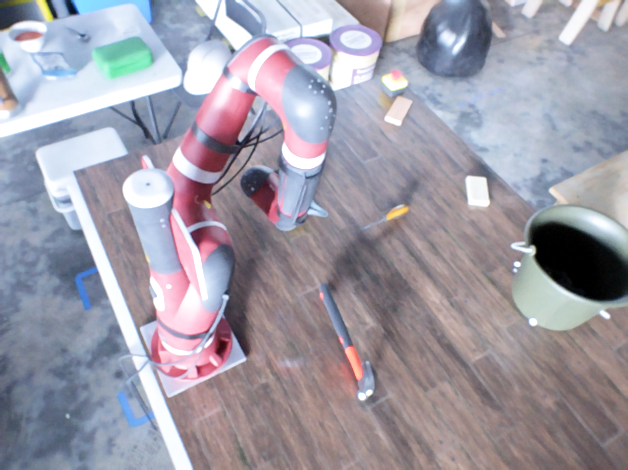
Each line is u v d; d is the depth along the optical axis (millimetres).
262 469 1175
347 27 3058
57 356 2103
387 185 1736
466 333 1418
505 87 3405
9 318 2190
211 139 1060
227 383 1291
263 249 1545
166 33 3529
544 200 2808
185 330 1139
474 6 3143
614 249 1398
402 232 1618
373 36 3018
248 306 1425
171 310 1099
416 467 1199
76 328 2182
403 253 1569
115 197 1629
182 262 970
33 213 2533
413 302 1467
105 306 2253
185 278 1040
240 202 1650
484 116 3209
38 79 2006
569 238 1472
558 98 3371
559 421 1286
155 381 1285
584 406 1313
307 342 1372
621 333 1449
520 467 1213
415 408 1283
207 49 2412
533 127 3175
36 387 2021
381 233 1610
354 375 1325
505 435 1256
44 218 2519
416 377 1332
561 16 4014
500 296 1498
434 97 3291
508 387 1331
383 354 1365
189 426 1222
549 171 2948
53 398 2000
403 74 3418
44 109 1904
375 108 1976
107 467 1864
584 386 1346
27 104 1915
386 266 1536
